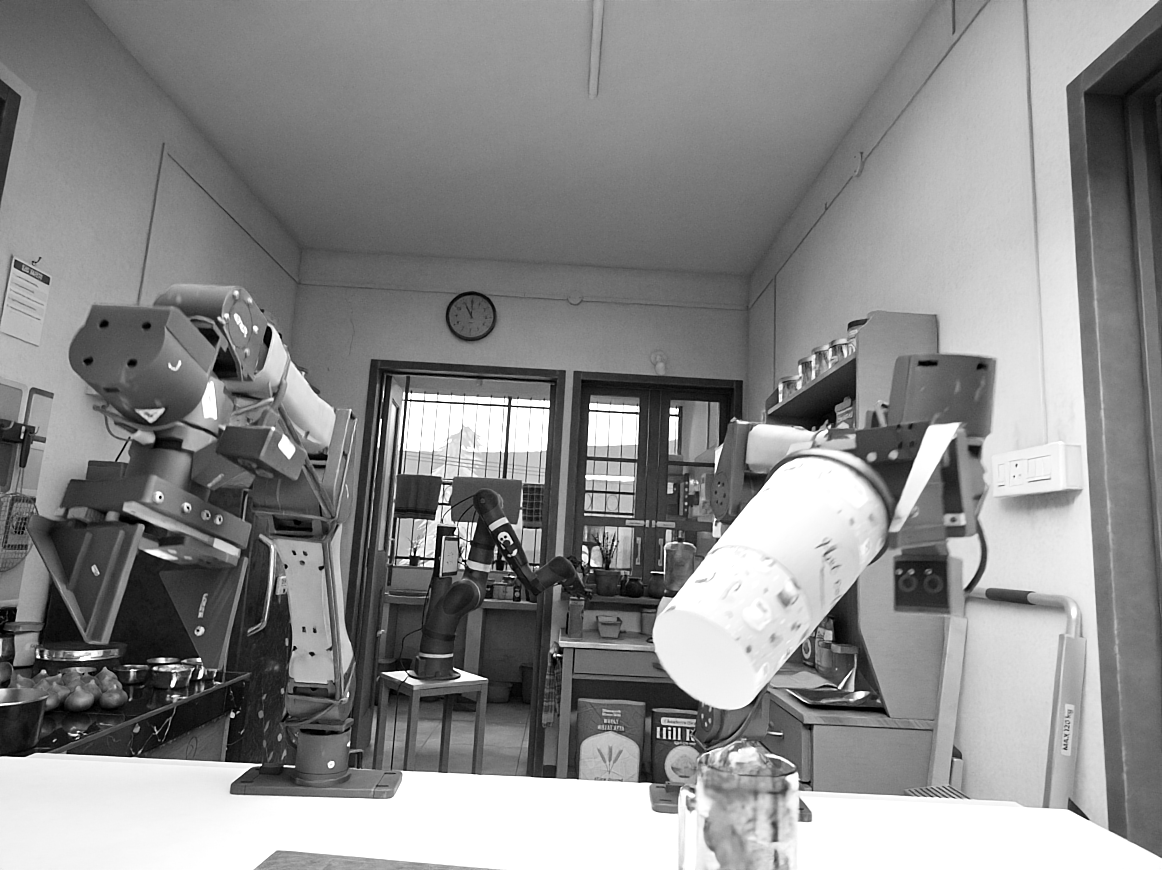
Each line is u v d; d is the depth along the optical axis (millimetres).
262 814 778
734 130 2632
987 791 1547
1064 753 1248
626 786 945
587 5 2066
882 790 1678
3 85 1863
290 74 2448
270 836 722
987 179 1679
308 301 3896
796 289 3107
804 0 2005
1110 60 1291
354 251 3934
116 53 2311
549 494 3830
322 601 804
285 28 2227
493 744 4235
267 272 3519
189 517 492
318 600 803
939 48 1947
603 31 2166
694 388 3928
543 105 2544
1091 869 750
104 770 890
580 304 3928
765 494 414
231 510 2138
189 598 534
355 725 3692
